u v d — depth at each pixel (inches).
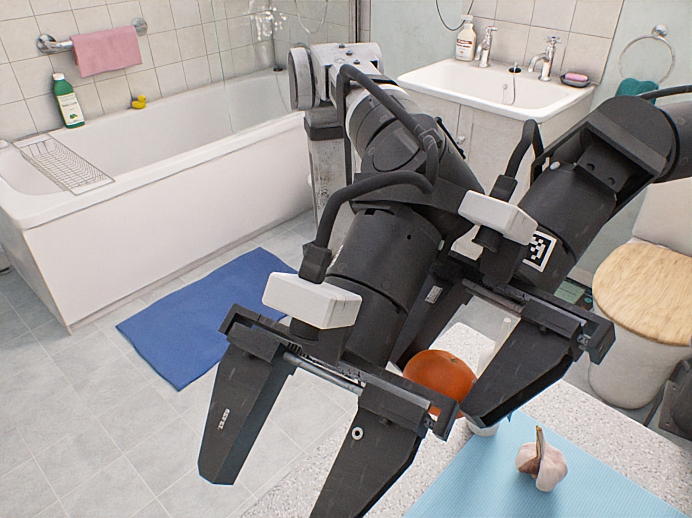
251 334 11.83
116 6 89.46
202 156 82.12
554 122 66.30
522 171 67.43
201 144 109.92
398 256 11.49
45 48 84.03
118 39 88.54
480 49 74.98
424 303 14.41
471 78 80.06
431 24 86.23
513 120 65.09
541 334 12.45
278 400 68.98
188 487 59.20
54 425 66.20
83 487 59.35
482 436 25.52
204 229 89.16
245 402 11.45
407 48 91.78
